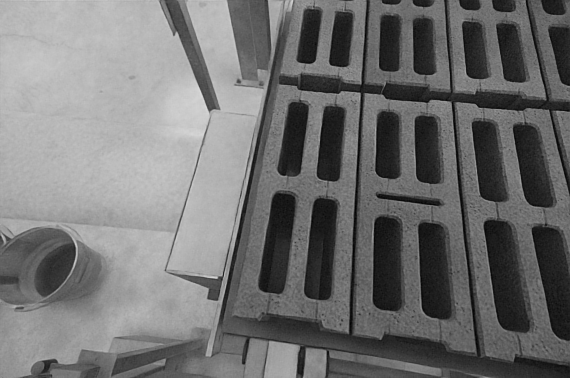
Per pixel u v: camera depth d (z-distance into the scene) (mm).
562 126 505
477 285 406
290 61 560
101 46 1873
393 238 464
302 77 559
